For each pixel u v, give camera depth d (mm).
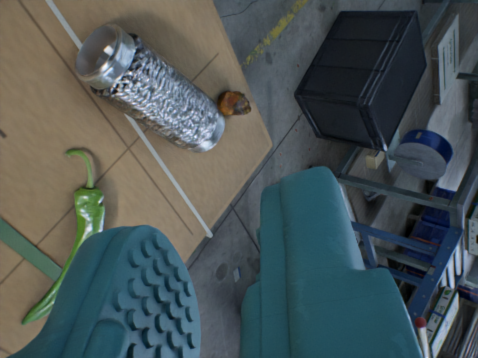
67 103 503
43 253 523
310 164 2573
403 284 3835
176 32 598
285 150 2334
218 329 2246
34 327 537
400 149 2786
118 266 63
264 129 804
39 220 510
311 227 53
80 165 534
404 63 2205
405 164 2869
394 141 2892
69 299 59
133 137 584
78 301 58
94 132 538
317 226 53
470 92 4889
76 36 492
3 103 450
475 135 5677
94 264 64
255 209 2248
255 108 769
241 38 1869
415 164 2783
